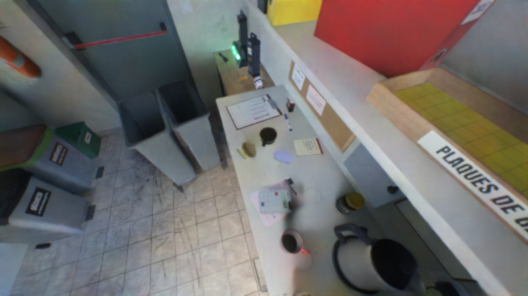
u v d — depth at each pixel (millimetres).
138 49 1731
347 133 732
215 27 1634
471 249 190
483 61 336
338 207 727
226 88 1424
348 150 775
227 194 1726
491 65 328
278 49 1208
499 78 323
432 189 230
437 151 244
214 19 1581
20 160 1229
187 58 1786
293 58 455
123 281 1359
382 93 297
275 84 1432
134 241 1518
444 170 243
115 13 1474
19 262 1385
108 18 1487
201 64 1877
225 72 1557
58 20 1412
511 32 298
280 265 645
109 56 1709
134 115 1387
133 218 1631
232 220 1584
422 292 431
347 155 790
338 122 770
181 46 1793
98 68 1765
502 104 261
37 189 1271
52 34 1422
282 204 752
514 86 309
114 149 2106
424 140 256
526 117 244
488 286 183
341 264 601
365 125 297
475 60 346
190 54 1763
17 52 1307
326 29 447
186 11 1462
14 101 1642
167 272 1380
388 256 466
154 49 1771
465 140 254
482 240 195
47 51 1431
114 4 1429
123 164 1978
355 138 711
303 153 911
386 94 291
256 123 1053
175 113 1572
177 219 1609
